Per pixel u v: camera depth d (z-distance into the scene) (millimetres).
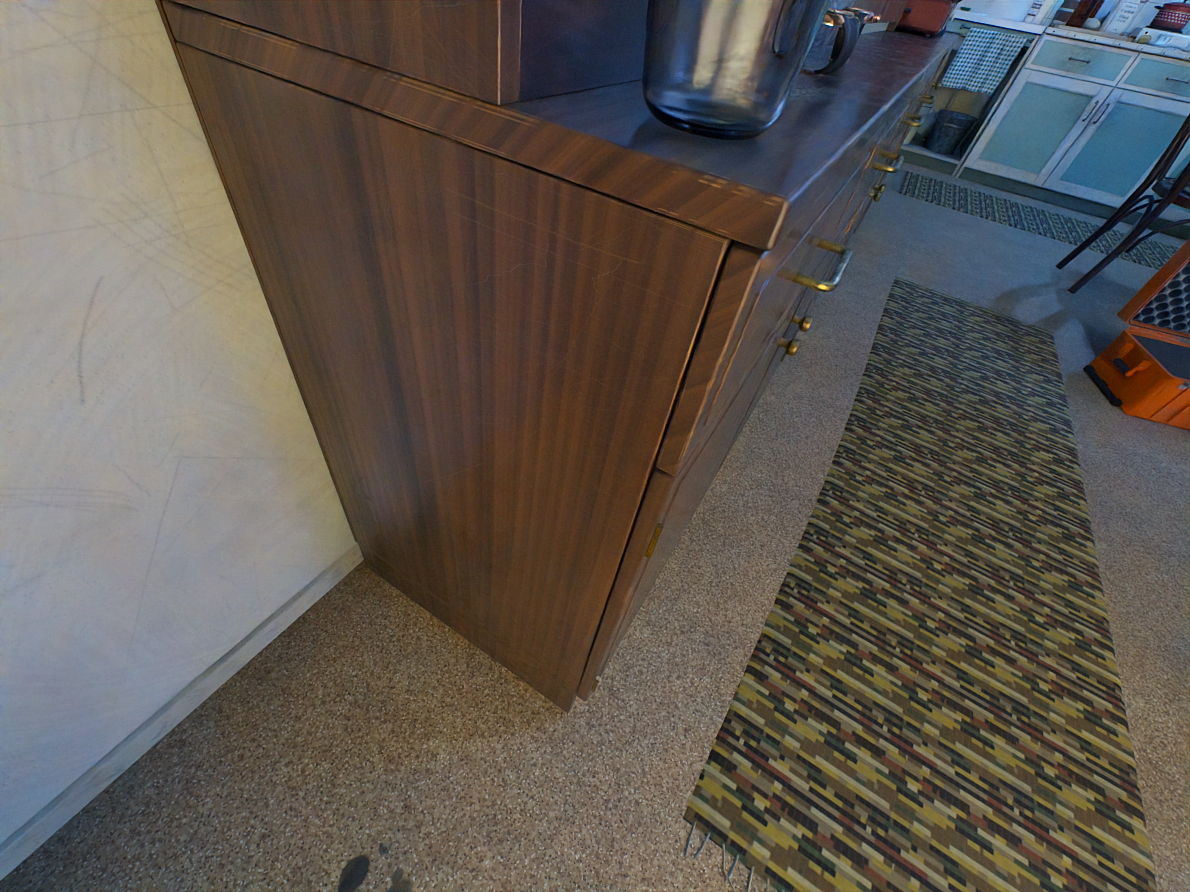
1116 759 835
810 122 342
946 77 3313
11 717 511
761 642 898
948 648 938
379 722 734
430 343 412
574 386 352
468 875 630
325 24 289
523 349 357
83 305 410
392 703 754
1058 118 3176
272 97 345
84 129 365
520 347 358
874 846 704
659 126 277
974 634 967
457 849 646
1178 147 2038
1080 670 942
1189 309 1658
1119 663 969
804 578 1005
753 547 1048
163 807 637
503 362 377
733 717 801
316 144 349
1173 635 1033
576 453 394
